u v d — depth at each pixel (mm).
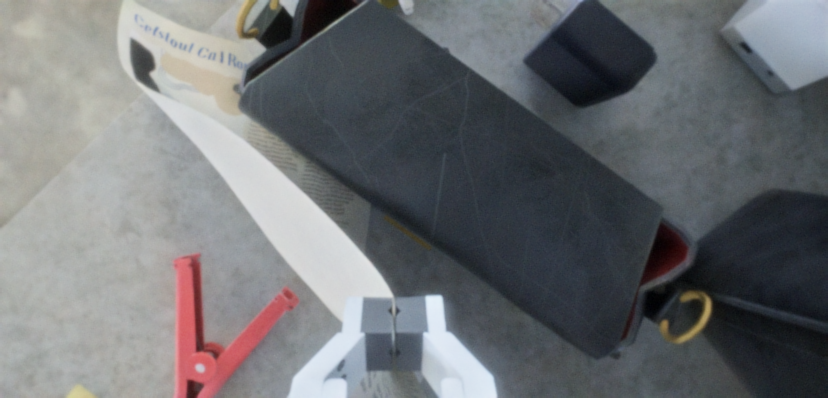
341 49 205
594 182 209
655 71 381
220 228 379
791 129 385
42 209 376
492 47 378
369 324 149
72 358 380
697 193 385
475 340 386
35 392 381
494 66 378
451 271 384
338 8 242
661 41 380
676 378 390
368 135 206
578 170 209
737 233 348
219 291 381
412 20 376
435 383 149
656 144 383
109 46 1155
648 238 210
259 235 380
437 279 384
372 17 205
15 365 380
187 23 1156
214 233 379
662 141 383
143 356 381
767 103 384
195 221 378
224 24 373
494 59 378
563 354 388
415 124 207
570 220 209
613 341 212
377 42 205
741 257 321
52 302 379
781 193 357
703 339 390
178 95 339
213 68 364
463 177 208
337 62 205
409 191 208
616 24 290
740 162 385
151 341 381
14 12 1148
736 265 317
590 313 211
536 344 387
